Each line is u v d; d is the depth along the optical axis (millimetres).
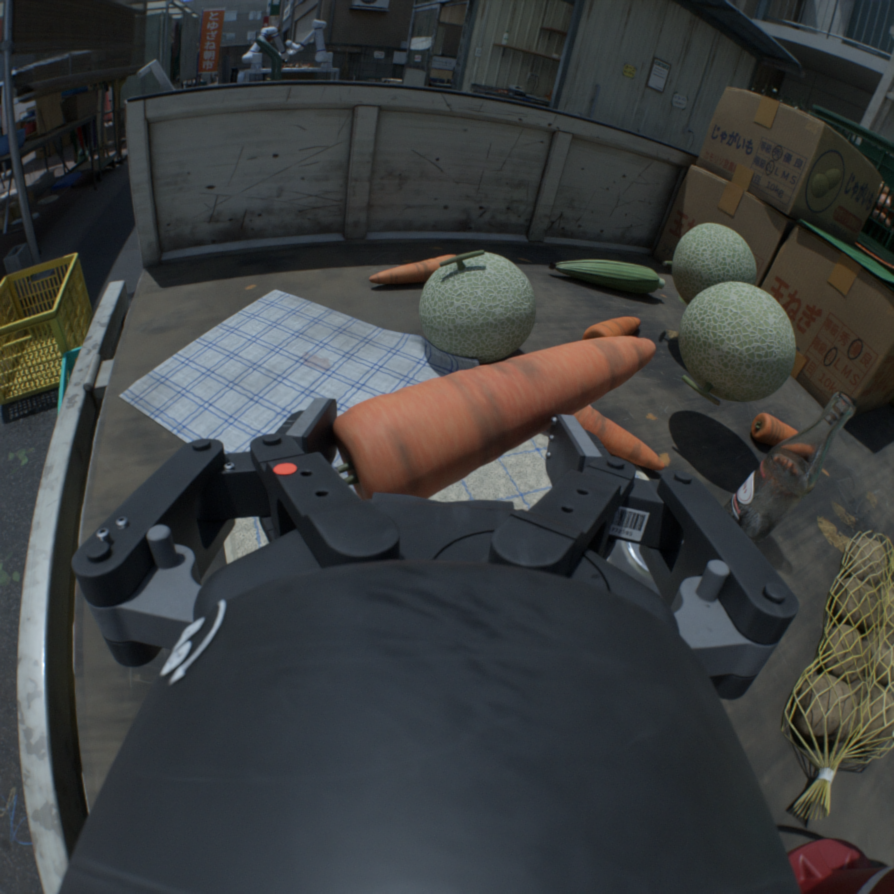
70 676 313
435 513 94
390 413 142
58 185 2257
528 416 156
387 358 545
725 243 548
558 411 163
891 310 529
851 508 515
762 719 299
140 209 569
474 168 760
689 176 865
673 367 663
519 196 835
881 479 587
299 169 651
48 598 298
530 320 506
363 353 545
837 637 326
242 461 116
